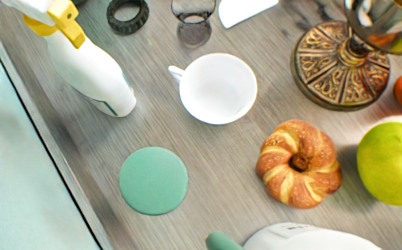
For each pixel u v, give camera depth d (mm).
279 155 371
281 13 427
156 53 469
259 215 393
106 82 354
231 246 221
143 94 464
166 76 459
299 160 376
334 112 387
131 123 461
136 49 479
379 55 362
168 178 374
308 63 387
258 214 394
